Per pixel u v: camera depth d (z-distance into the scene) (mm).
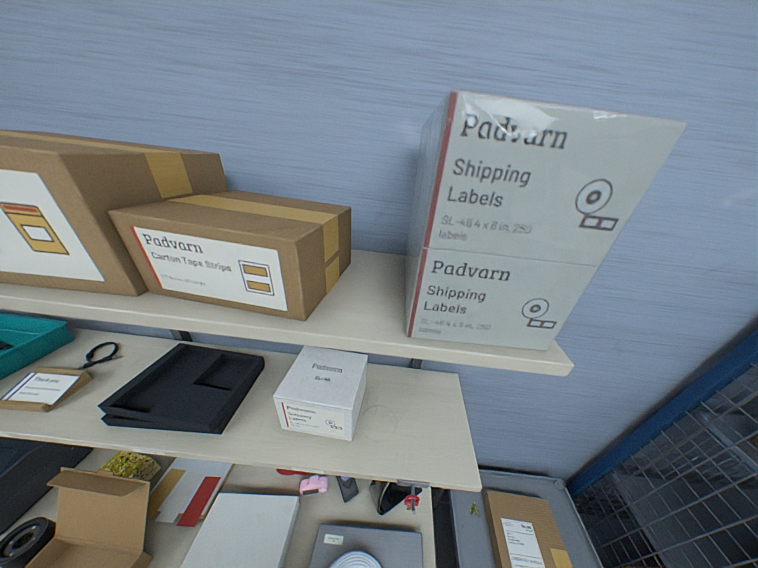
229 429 456
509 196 178
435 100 357
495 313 236
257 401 510
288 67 347
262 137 395
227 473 738
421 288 223
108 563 570
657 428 673
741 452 533
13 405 435
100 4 324
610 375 641
